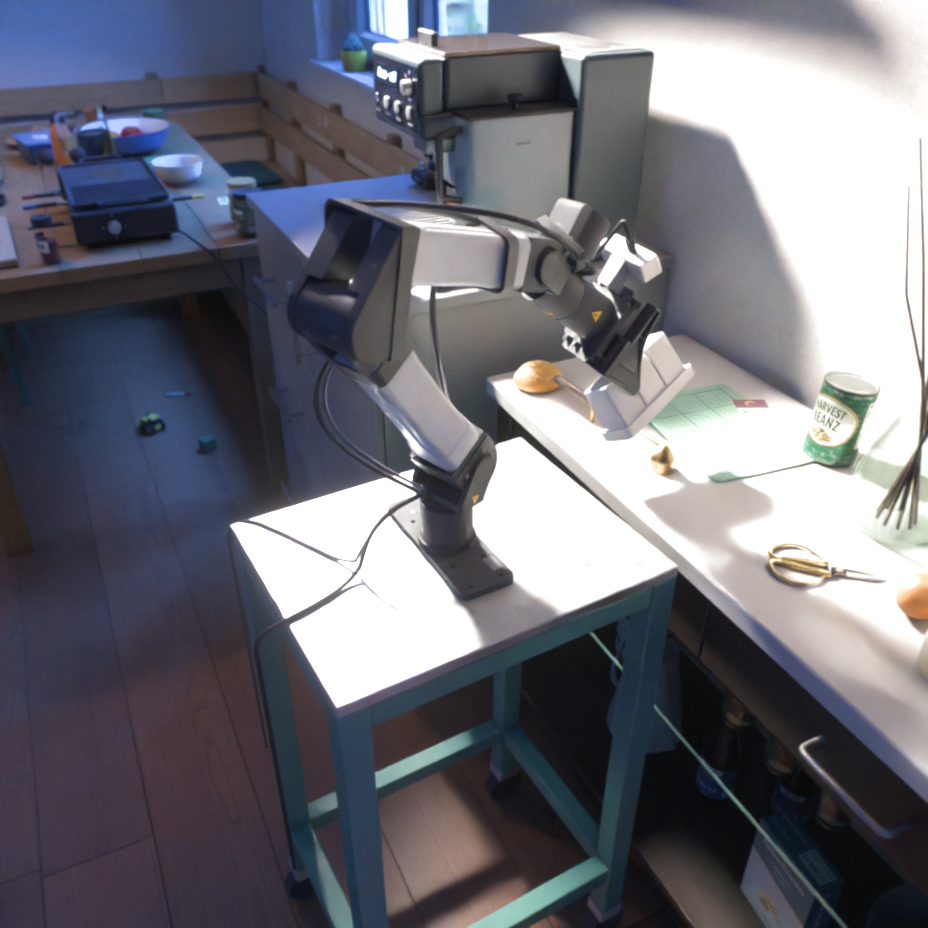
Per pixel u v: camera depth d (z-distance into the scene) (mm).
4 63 3364
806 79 1212
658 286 1585
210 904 1471
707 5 1348
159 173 2468
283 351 1981
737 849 1382
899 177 1117
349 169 2909
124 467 2627
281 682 1197
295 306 779
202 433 2796
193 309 3553
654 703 1127
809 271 1288
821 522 1077
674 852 1378
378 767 1705
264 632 914
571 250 895
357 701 837
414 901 1475
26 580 2184
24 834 1583
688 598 1072
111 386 3074
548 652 1750
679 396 1348
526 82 1385
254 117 3807
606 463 1192
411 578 987
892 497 1067
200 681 1897
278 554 1024
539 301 981
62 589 2155
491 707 1817
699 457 1198
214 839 1574
